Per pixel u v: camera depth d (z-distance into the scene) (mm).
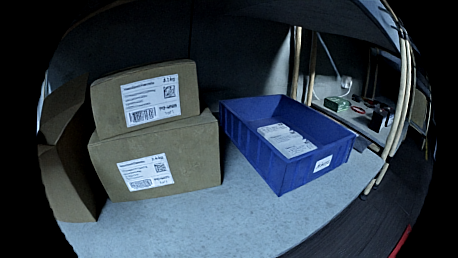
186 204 325
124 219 263
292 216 301
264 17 457
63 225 151
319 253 383
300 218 295
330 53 908
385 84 1632
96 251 164
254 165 426
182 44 568
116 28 410
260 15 426
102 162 248
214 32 597
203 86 683
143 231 251
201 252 233
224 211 316
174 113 298
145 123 276
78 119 272
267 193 359
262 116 660
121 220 259
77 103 310
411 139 984
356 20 215
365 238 377
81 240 162
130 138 257
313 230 266
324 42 849
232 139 529
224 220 297
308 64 867
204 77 668
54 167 145
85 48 368
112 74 246
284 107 660
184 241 249
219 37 615
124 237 225
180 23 523
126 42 461
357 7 142
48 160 130
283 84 852
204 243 250
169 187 330
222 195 353
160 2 442
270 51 738
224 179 396
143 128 279
